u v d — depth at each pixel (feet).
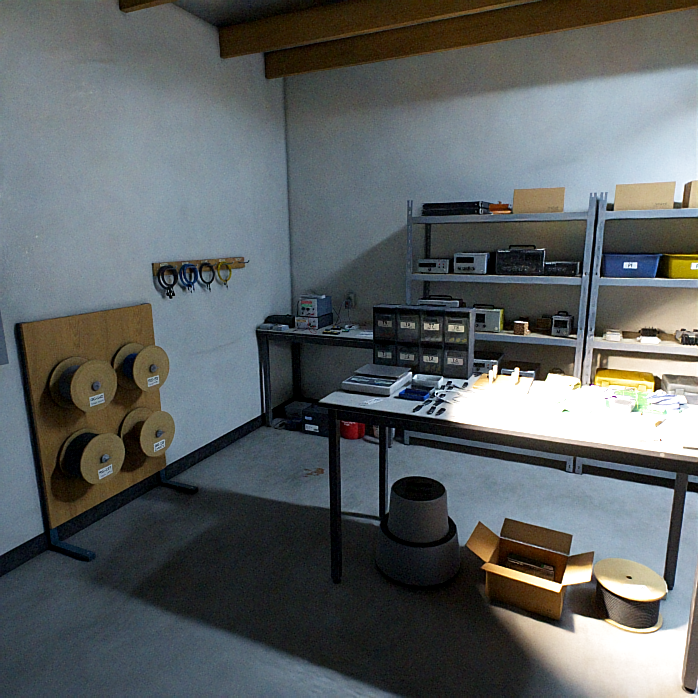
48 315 8.718
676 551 7.723
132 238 10.134
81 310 9.262
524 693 6.143
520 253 11.343
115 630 7.184
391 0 10.149
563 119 11.676
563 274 11.060
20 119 8.073
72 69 8.772
